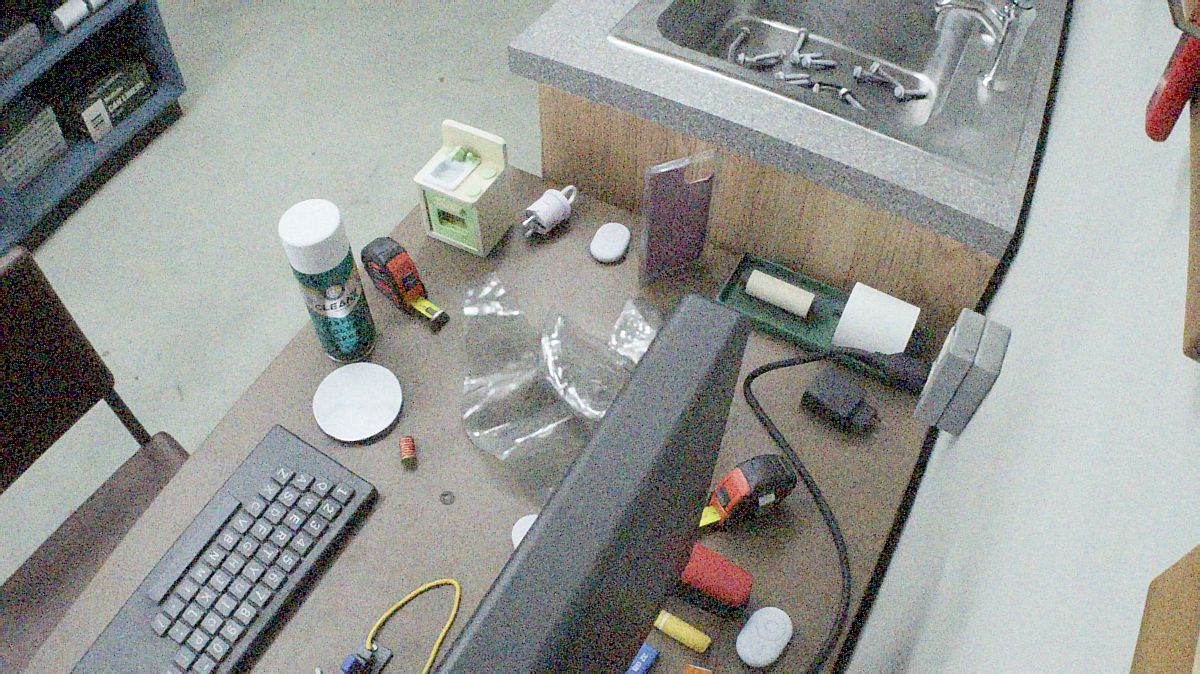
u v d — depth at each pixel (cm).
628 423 39.0
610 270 98.6
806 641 73.2
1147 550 22.6
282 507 78.2
